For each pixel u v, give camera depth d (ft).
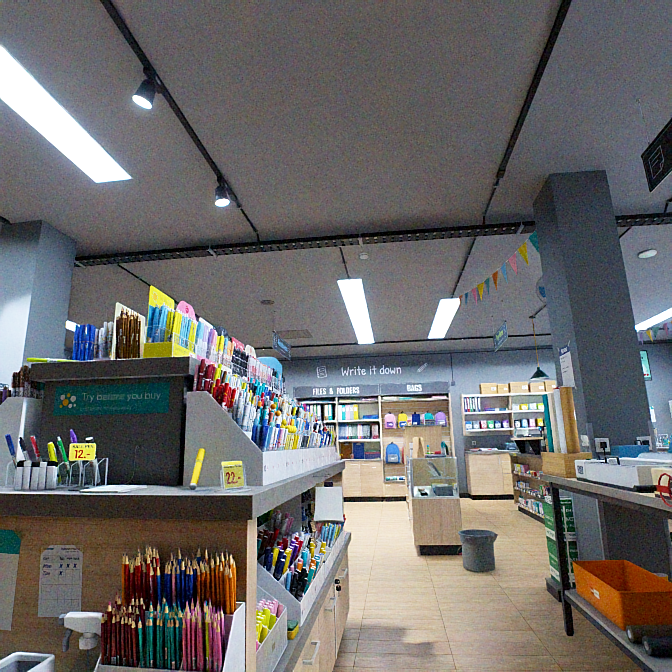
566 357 10.472
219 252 14.208
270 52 7.318
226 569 2.855
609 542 8.907
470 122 9.068
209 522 3.155
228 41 7.084
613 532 8.939
